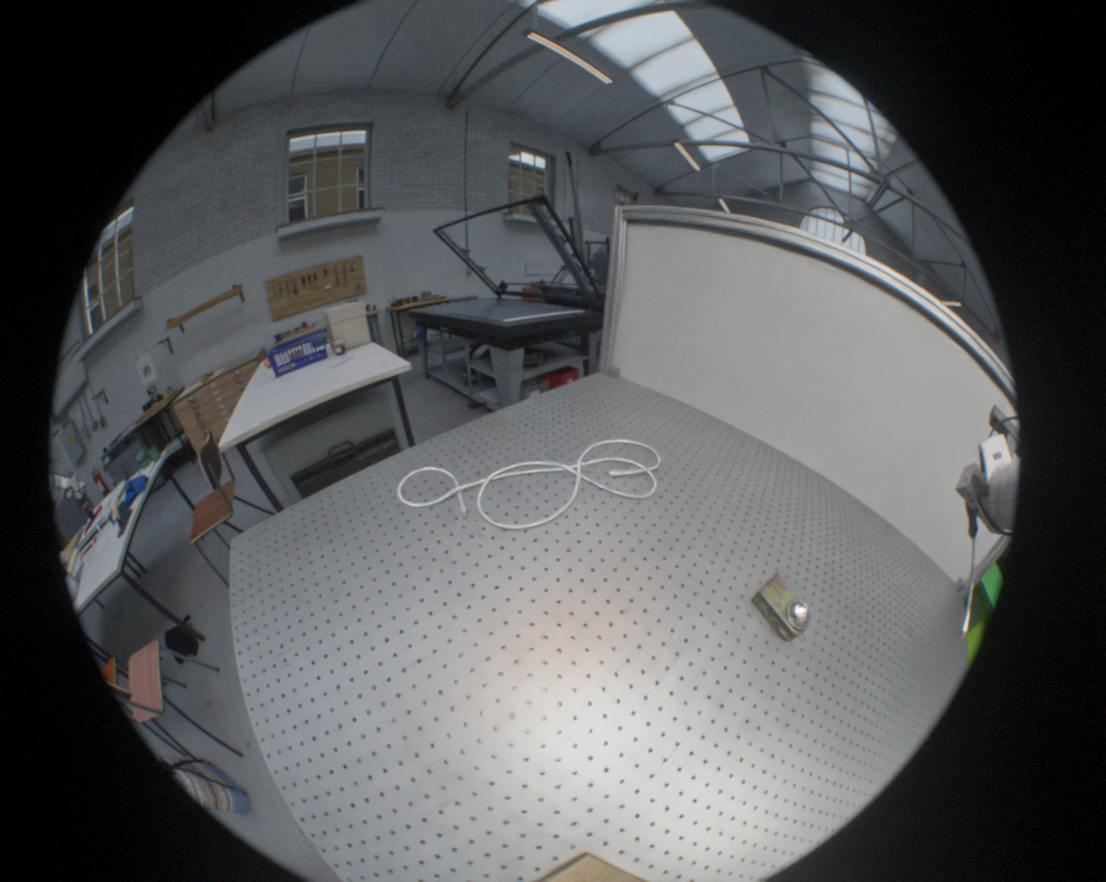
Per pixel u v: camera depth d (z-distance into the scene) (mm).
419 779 149
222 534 1191
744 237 472
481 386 2721
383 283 3393
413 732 197
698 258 604
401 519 463
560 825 112
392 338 3963
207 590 828
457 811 121
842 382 431
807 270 386
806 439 571
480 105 2267
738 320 609
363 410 1304
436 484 539
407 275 3585
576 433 695
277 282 2235
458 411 2569
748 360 637
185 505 1290
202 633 606
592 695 248
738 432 727
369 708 209
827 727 109
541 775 168
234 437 630
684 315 729
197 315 1519
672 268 680
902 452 311
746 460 614
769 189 5088
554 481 554
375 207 2450
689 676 251
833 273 331
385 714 208
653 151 4155
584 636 312
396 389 1120
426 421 2423
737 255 516
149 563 680
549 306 2551
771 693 197
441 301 3842
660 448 649
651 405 837
